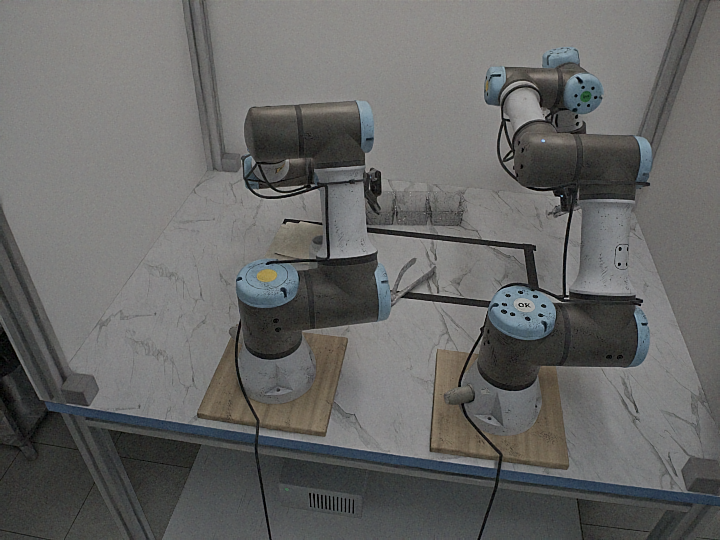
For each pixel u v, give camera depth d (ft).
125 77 3.437
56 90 2.818
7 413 5.438
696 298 3.341
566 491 2.840
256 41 4.278
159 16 3.752
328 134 2.601
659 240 3.979
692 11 3.612
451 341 3.396
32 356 2.791
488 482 2.883
